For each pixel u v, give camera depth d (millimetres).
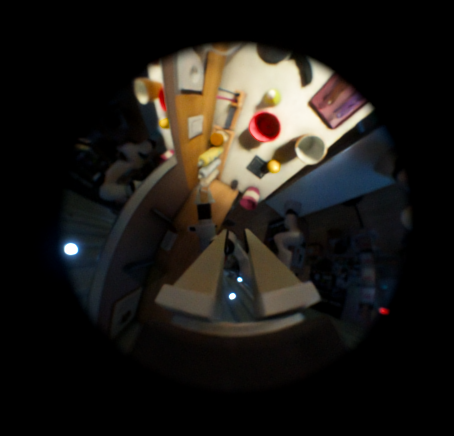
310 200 545
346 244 1169
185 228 463
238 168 467
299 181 473
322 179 357
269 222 2627
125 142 52
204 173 382
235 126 240
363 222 707
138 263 210
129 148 65
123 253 139
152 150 118
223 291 2688
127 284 150
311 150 197
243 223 3534
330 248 2150
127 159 74
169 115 90
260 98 121
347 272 1598
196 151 315
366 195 446
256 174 449
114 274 98
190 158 313
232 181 552
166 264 367
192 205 511
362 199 527
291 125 167
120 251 127
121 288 117
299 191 540
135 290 192
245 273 382
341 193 327
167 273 354
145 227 231
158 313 239
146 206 204
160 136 110
